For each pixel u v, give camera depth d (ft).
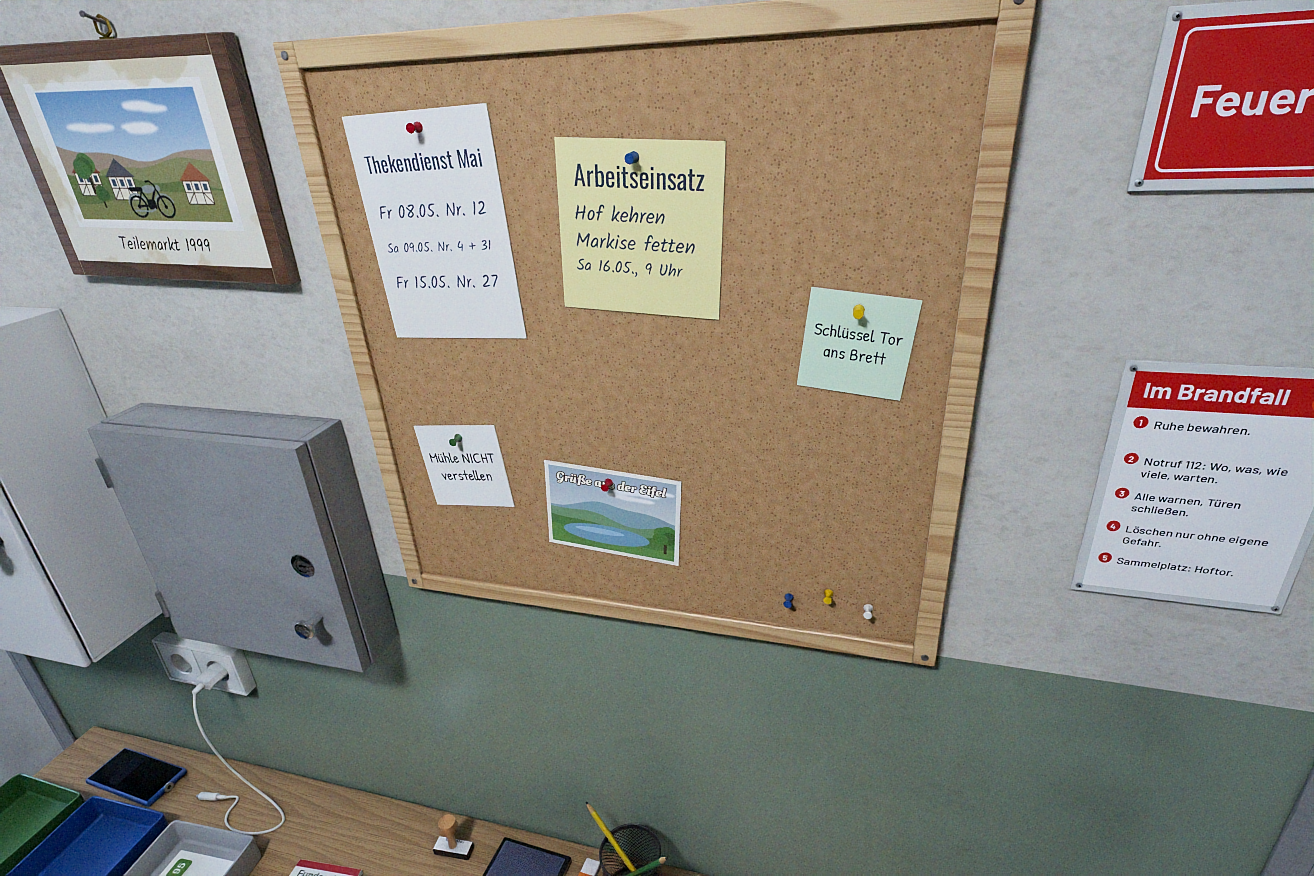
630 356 2.290
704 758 3.063
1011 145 1.742
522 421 2.515
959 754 2.675
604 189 2.075
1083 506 2.139
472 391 2.518
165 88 2.306
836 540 2.376
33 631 3.145
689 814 3.250
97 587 3.176
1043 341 1.970
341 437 2.800
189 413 2.921
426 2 2.029
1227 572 2.089
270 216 2.412
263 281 2.541
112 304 2.862
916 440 2.151
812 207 1.946
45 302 2.960
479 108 2.073
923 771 2.759
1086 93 1.705
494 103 2.060
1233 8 1.557
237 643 3.204
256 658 3.650
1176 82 1.637
